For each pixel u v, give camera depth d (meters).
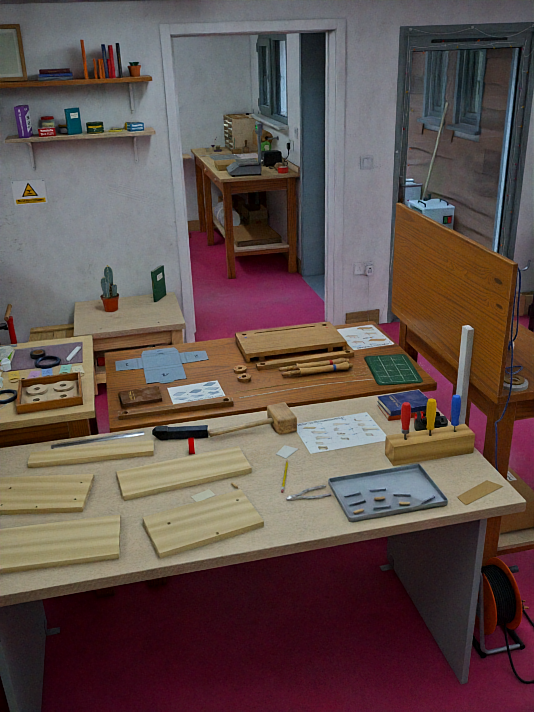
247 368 2.915
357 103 4.629
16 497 2.110
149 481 2.164
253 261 6.882
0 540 1.930
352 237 4.998
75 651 2.566
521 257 5.378
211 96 7.501
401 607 2.711
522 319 5.317
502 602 2.437
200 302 5.873
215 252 7.207
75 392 2.555
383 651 2.522
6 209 4.396
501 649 2.493
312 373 2.833
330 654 2.518
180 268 4.787
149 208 4.594
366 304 5.237
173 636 2.616
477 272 2.401
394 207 4.975
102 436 2.453
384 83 4.617
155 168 4.502
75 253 4.601
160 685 2.420
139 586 2.859
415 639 2.567
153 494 2.133
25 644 2.214
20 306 4.657
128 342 4.292
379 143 4.770
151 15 4.149
